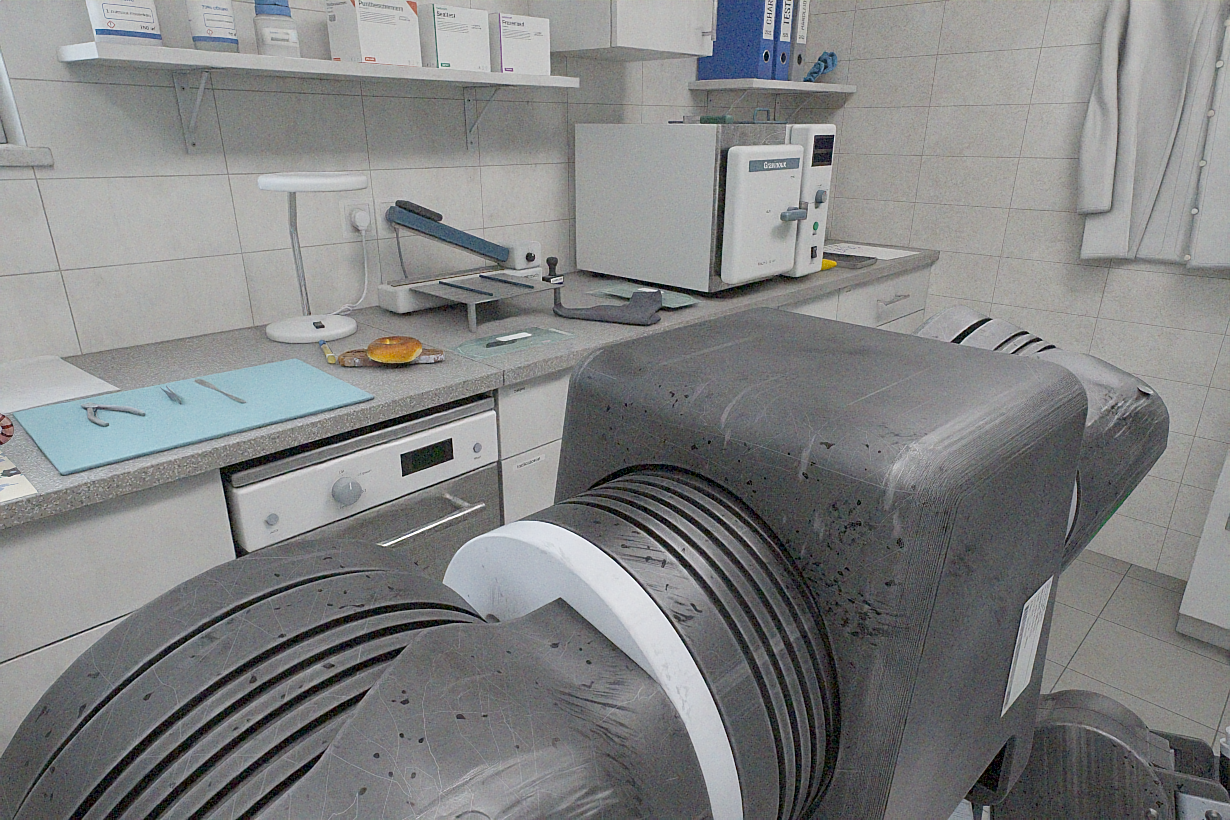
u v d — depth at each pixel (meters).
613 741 0.134
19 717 0.961
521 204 2.049
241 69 1.342
